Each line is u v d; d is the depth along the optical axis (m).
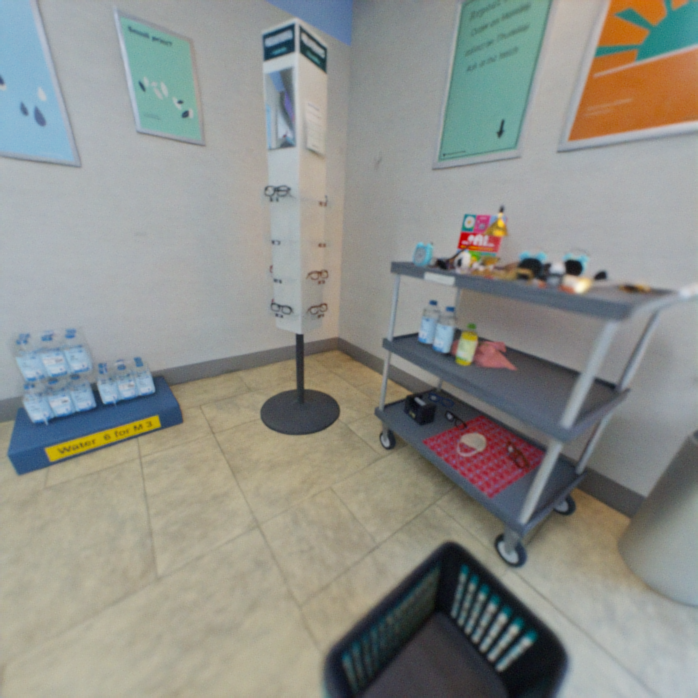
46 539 0.946
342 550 0.974
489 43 1.208
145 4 1.249
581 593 0.898
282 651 0.732
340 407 1.765
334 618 0.801
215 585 0.856
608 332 0.621
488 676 0.689
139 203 1.467
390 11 1.537
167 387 1.626
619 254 1.031
